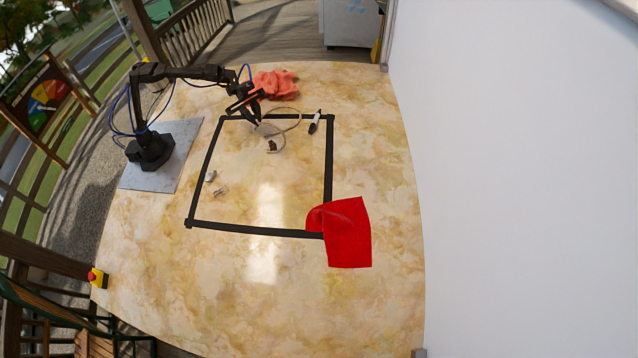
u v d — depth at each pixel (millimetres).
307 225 673
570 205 135
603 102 77
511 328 186
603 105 77
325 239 642
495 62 267
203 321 523
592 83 86
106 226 675
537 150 199
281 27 3067
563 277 125
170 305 540
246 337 505
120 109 2372
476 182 372
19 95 870
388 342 481
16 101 846
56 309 488
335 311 543
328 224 651
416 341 470
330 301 559
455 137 459
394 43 880
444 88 490
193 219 693
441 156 539
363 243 636
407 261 600
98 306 1072
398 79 889
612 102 65
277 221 685
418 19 567
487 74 299
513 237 243
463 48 361
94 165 1865
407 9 639
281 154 808
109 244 635
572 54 102
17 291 269
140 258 615
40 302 388
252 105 740
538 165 198
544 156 185
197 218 695
